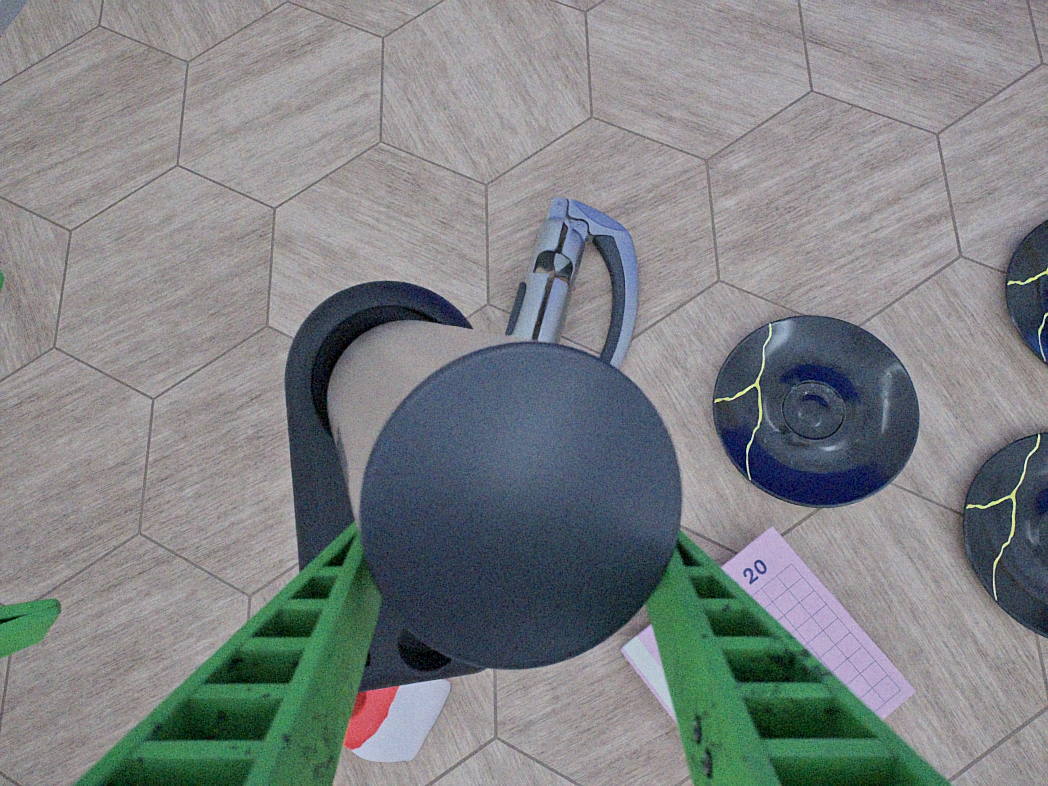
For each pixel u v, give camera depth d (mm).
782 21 789
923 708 610
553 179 766
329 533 339
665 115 773
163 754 96
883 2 783
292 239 775
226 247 780
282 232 779
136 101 839
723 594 137
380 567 132
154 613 688
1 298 789
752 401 680
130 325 767
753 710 108
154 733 100
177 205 799
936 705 610
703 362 702
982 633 621
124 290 778
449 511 133
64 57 864
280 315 754
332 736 122
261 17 853
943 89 751
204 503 711
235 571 691
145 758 96
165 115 830
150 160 817
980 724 604
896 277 706
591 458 138
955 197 721
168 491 717
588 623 141
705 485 672
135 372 753
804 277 714
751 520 661
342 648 129
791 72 772
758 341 686
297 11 850
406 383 141
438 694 626
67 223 805
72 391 754
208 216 792
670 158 760
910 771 94
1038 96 740
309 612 129
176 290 772
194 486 716
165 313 767
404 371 153
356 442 153
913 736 606
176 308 767
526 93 795
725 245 730
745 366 685
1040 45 754
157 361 754
